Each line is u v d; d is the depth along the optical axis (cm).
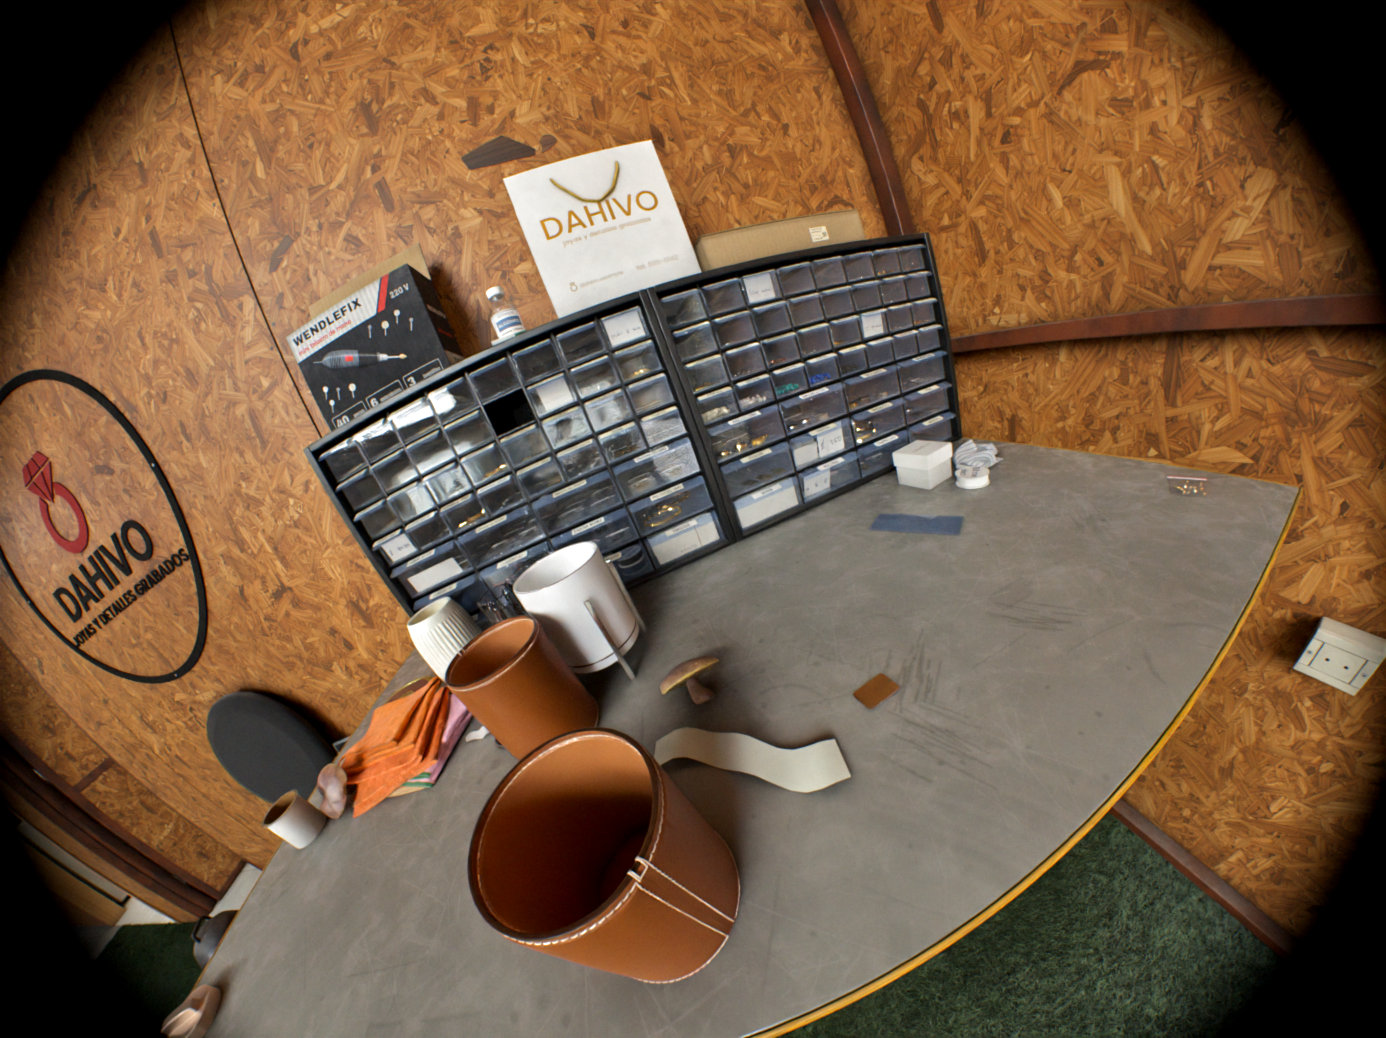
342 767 28.7
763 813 18.1
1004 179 36.0
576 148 42.2
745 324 45.9
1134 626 16.8
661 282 42.5
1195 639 13.7
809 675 26.4
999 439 60.7
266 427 42.9
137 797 72.6
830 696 23.9
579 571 29.6
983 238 44.4
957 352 58.3
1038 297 41.5
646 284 42.1
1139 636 16.1
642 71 39.3
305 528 49.8
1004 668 19.7
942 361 53.2
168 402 35.4
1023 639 20.7
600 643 31.4
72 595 34.8
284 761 53.9
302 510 48.8
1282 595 21.8
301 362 34.2
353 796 26.7
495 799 12.7
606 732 14.6
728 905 12.8
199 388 37.0
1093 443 43.1
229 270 33.1
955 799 14.5
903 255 49.2
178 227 27.4
